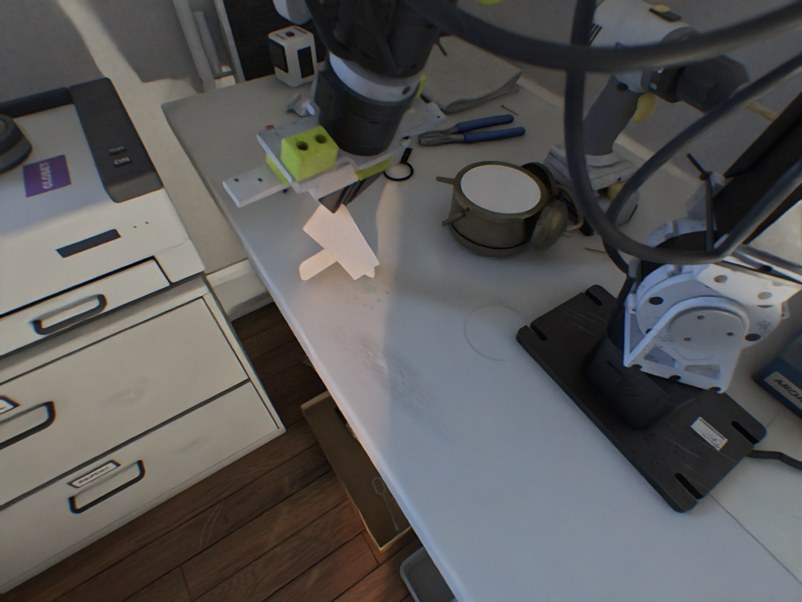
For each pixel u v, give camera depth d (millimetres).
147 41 763
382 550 934
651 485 357
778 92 513
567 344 431
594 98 724
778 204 198
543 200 485
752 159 245
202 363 753
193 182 997
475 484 357
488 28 128
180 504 1015
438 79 774
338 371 420
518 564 322
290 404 1179
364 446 403
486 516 342
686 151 636
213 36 817
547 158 563
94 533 937
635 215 574
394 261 512
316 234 449
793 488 358
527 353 437
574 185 170
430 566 947
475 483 358
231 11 762
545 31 745
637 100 452
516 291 488
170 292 627
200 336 705
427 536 334
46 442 668
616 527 339
